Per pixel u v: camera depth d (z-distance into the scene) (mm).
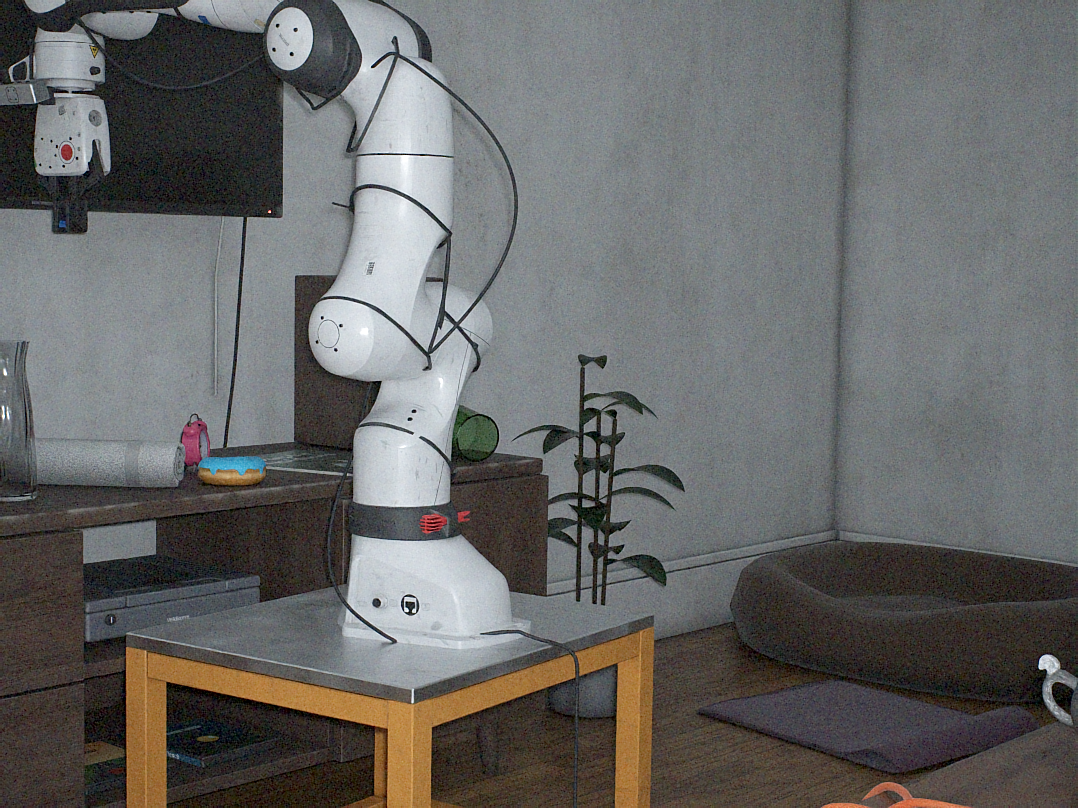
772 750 3011
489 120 3392
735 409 4054
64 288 2724
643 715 2061
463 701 1762
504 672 1816
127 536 2842
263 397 3029
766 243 4099
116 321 2798
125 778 2321
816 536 4321
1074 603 3408
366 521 1932
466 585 1893
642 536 3832
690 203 3876
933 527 4208
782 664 3654
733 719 3173
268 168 2879
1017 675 3331
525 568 2771
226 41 2799
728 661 3673
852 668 3520
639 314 3771
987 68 4051
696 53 3854
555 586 3612
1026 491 4038
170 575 2483
